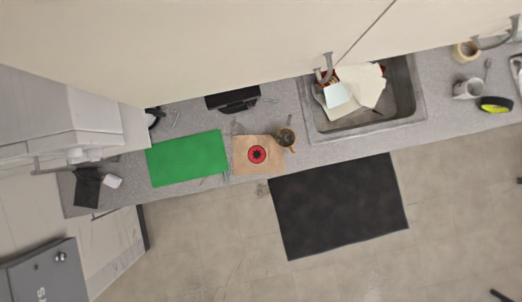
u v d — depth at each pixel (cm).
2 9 26.2
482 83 132.3
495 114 141.0
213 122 141.3
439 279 228.6
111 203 140.4
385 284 228.6
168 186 140.5
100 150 85.1
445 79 141.5
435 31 65.1
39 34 31.8
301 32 48.7
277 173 140.5
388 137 140.9
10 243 108.8
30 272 103.2
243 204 230.7
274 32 46.2
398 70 150.0
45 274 109.7
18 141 68.3
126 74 50.9
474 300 228.0
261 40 48.6
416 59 141.8
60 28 31.6
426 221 229.9
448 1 48.1
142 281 229.2
